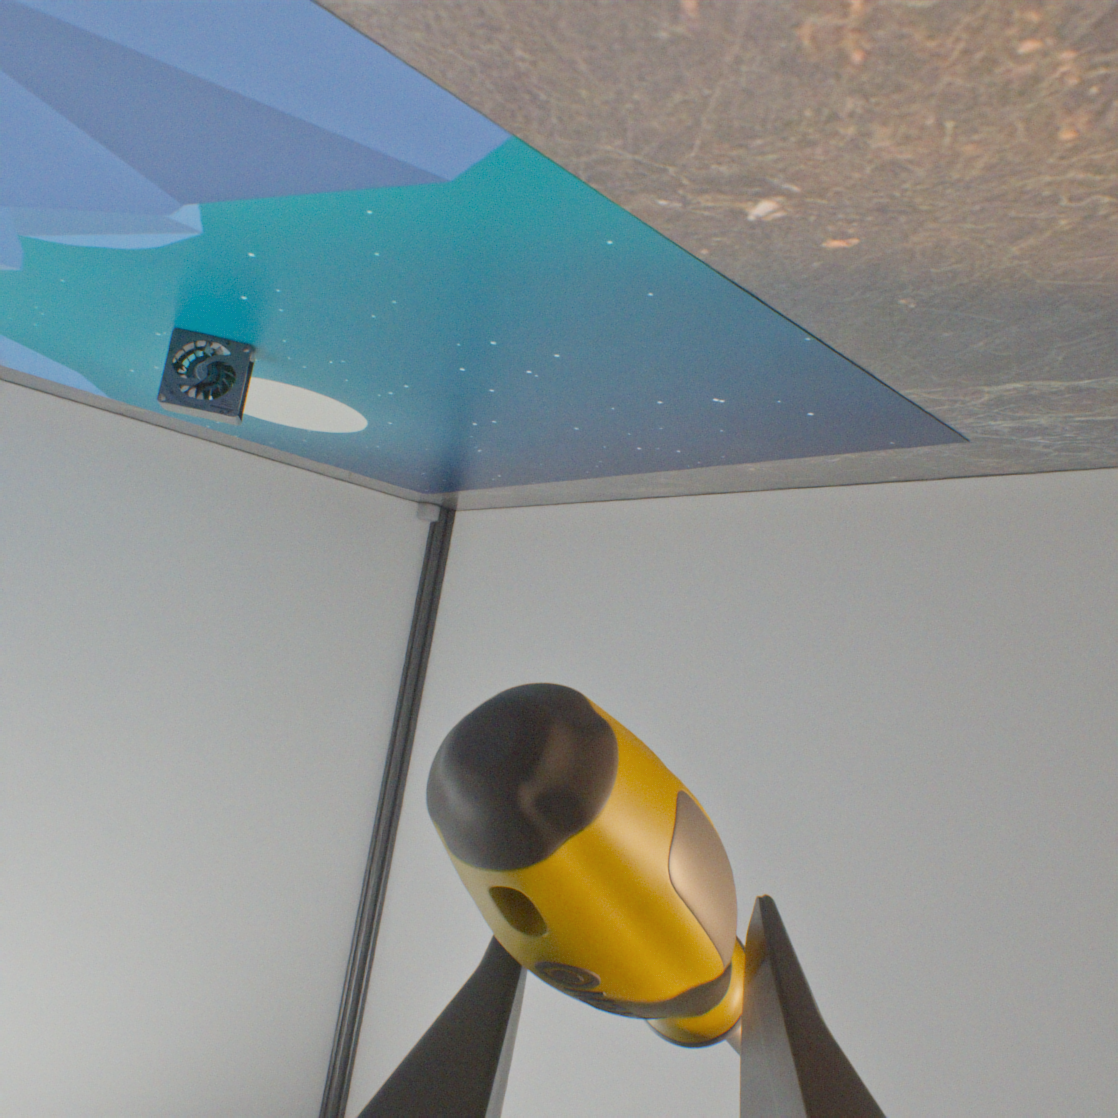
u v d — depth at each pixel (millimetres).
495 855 104
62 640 737
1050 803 463
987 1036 463
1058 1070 436
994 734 491
